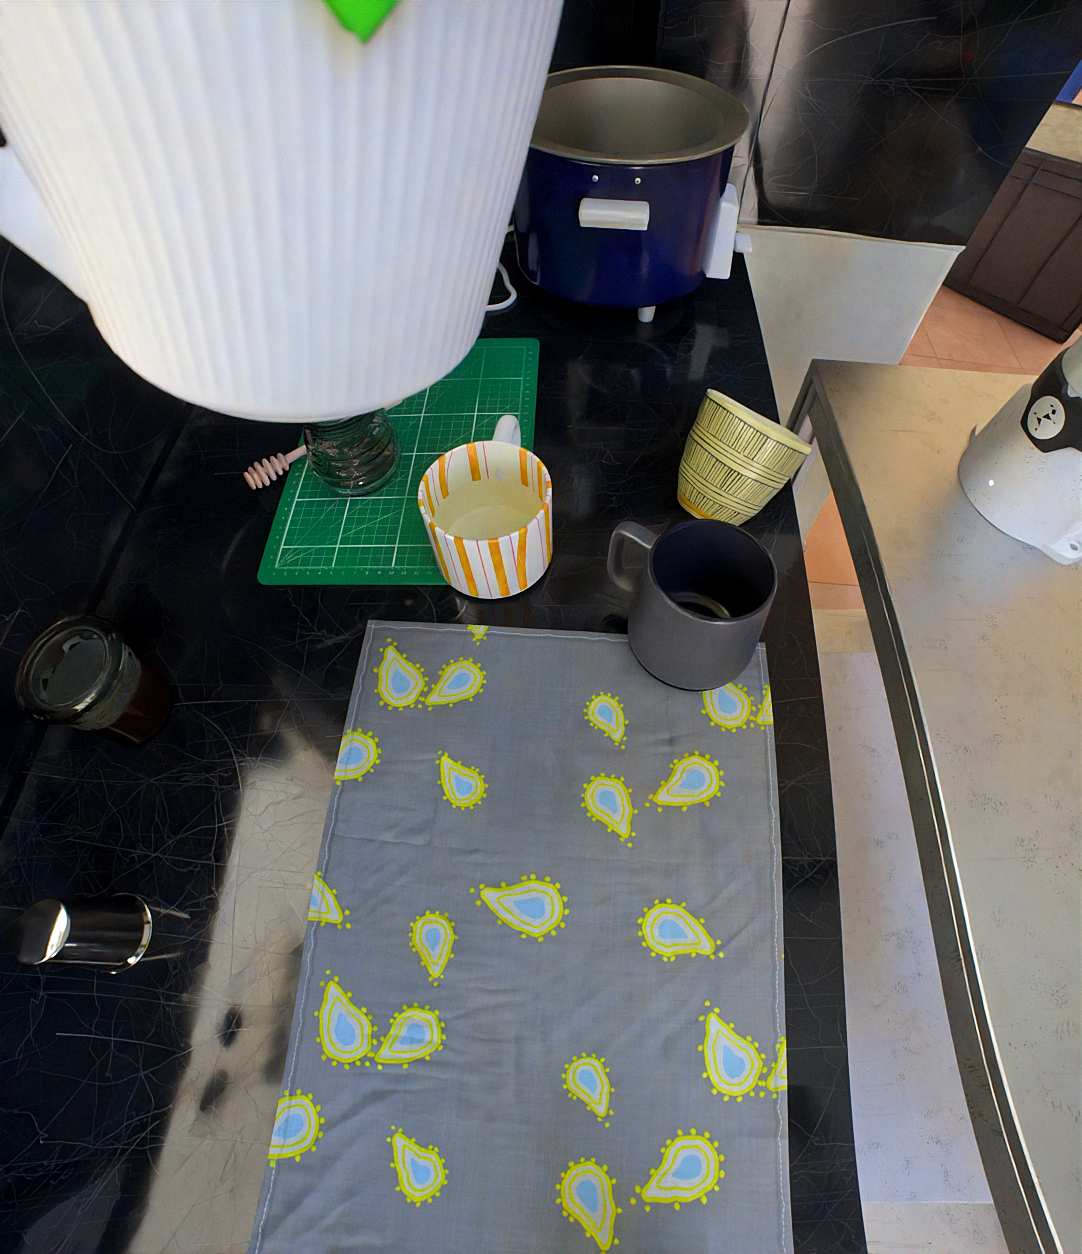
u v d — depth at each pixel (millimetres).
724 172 488
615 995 340
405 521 492
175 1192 293
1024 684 474
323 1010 335
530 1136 305
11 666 388
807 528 1246
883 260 715
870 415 617
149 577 477
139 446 504
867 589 563
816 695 424
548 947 353
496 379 568
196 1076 317
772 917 357
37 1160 300
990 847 415
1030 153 1566
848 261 724
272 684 432
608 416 548
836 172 626
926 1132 701
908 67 539
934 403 629
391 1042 327
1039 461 489
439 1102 313
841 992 336
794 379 911
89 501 451
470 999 339
